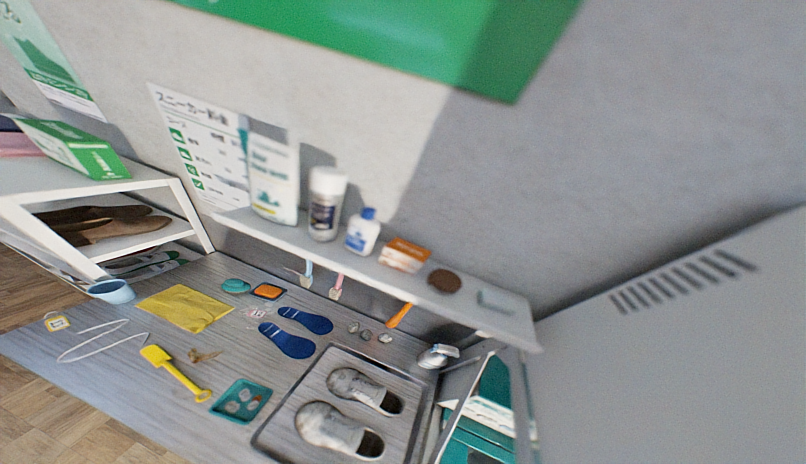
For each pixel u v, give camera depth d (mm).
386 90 333
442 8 252
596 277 423
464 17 251
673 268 315
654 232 338
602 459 258
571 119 284
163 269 861
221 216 450
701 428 208
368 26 285
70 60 513
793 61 204
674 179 288
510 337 386
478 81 284
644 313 314
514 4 233
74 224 622
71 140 481
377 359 698
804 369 180
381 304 779
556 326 445
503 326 413
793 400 176
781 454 168
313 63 343
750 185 268
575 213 358
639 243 355
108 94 545
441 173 390
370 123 374
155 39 406
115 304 656
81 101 597
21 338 534
